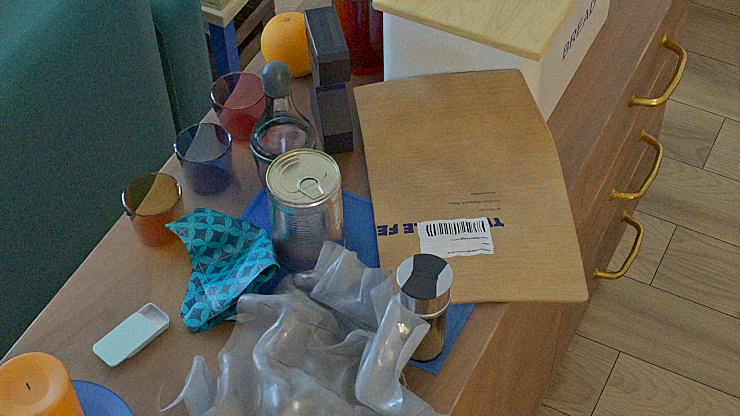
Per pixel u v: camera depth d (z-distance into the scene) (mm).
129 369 1161
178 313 1203
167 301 1213
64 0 1585
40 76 1553
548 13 1240
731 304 2150
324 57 1224
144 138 1849
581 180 1416
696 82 2520
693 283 2181
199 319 1180
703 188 2329
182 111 1942
